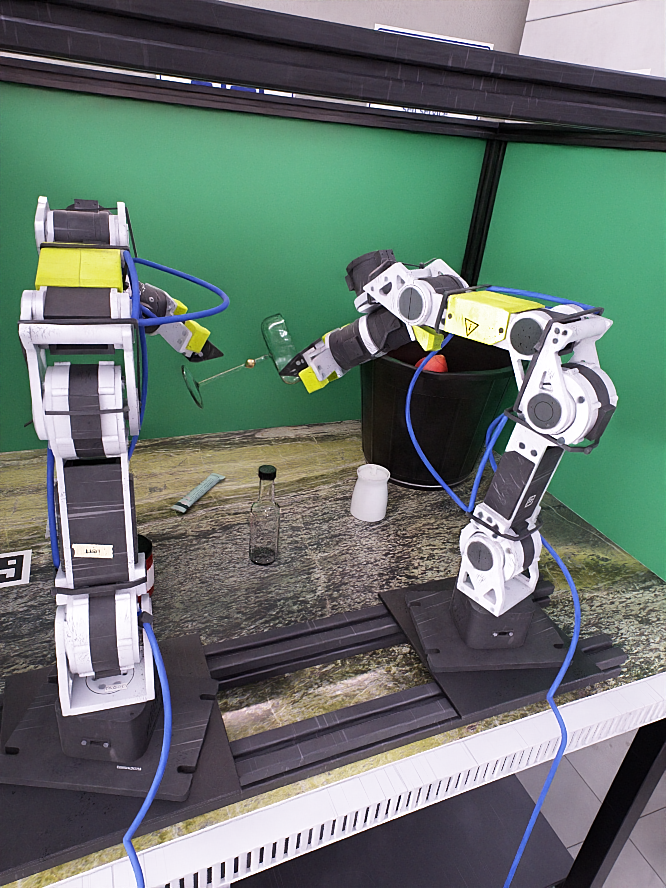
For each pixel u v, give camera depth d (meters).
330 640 0.735
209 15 0.273
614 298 1.001
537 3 1.636
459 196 1.244
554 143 1.050
